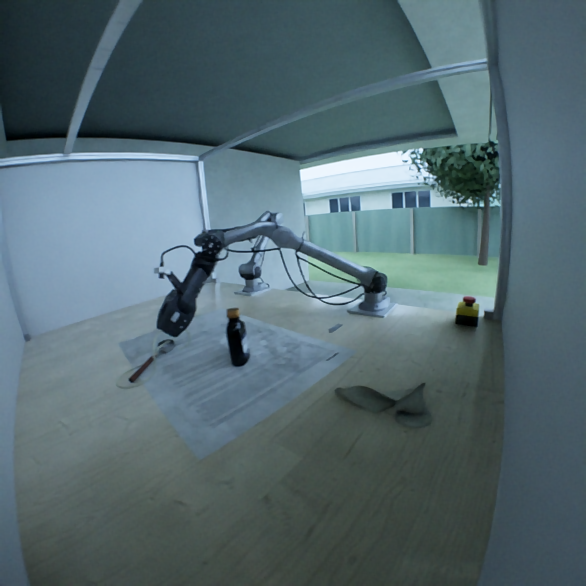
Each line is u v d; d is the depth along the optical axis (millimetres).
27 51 797
